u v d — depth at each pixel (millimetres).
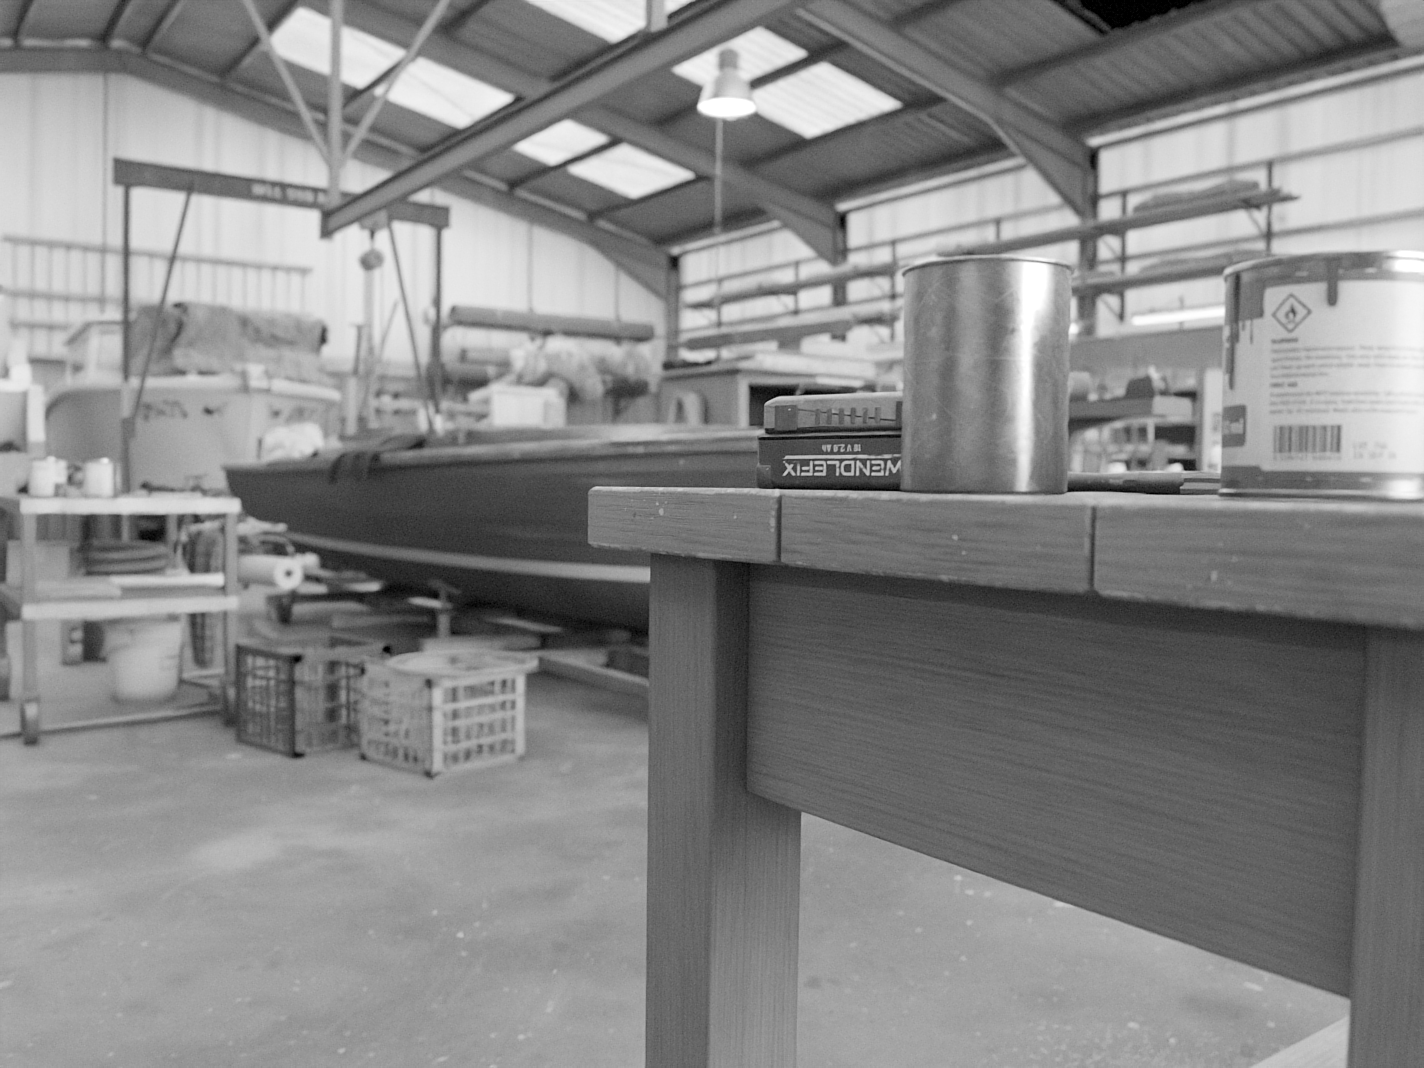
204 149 15286
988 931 2229
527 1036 1778
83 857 2566
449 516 4370
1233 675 487
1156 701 516
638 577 3984
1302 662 463
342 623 5848
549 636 5163
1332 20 9896
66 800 3016
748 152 14989
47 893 2339
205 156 15294
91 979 1939
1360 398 465
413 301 17001
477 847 2704
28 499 3571
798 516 627
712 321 18086
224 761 3476
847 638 677
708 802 743
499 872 2533
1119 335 12388
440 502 4376
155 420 10002
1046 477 560
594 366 17878
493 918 2263
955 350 558
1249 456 494
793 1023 787
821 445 725
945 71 11509
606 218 18030
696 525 698
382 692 3456
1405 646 407
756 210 16978
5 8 12874
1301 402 475
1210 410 11040
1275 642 472
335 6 8063
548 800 3117
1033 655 570
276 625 6722
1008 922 2276
